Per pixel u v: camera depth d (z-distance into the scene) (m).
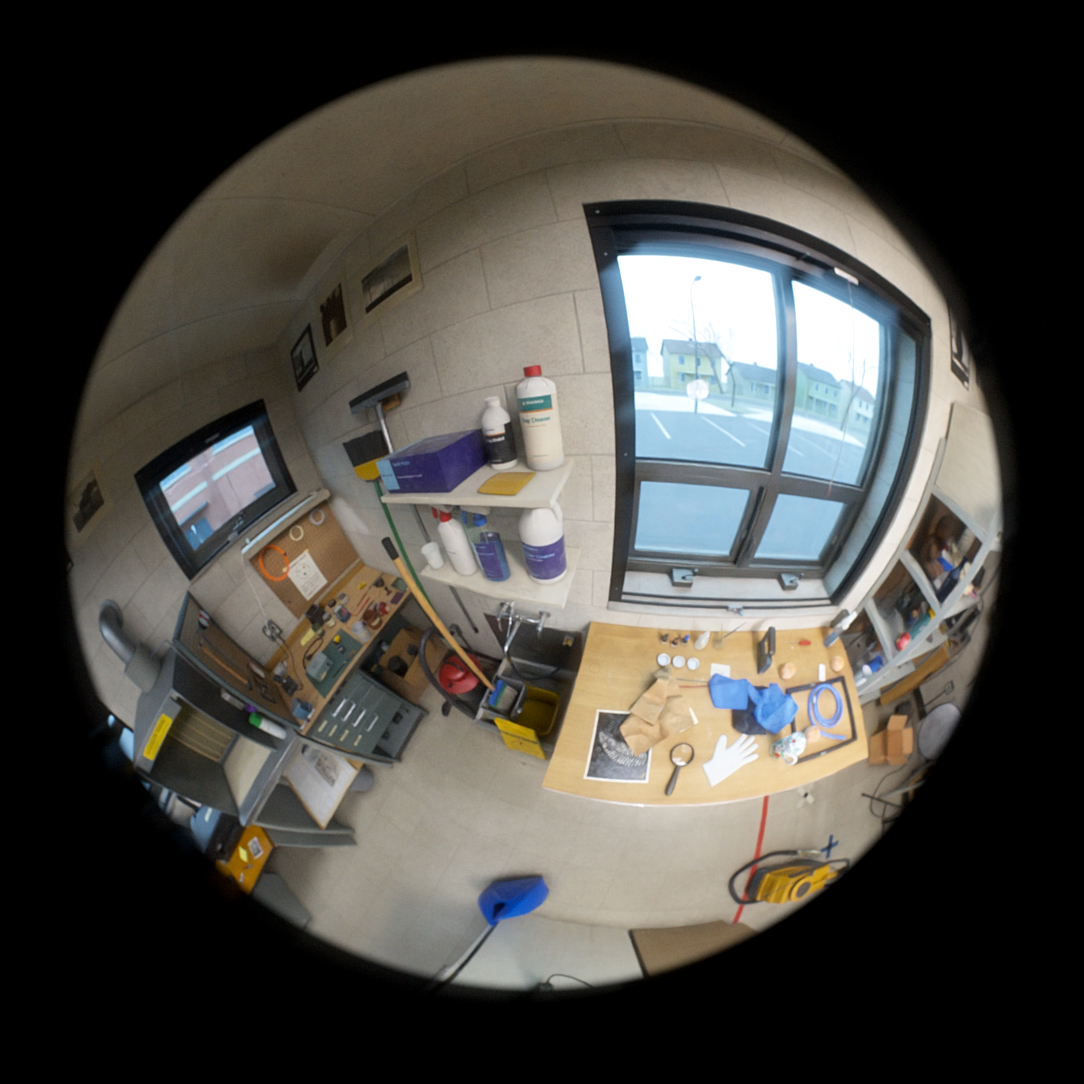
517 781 0.925
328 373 0.675
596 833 0.562
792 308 0.235
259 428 0.791
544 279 0.359
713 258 0.277
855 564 0.384
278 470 0.965
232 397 0.494
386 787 0.792
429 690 1.521
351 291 0.437
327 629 1.036
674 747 0.461
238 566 0.653
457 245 0.326
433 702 1.433
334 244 0.261
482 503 0.479
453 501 0.504
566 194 0.194
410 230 0.292
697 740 0.456
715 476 0.650
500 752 1.105
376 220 0.250
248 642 0.633
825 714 0.256
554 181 0.169
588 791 0.414
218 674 0.248
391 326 0.508
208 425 0.401
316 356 0.635
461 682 1.310
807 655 0.487
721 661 0.660
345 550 1.376
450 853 0.448
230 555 0.608
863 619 0.384
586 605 0.926
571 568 0.691
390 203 0.201
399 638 1.650
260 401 0.672
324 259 0.304
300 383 0.748
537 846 0.526
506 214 0.254
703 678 0.634
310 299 0.458
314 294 0.443
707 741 0.439
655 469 0.722
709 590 0.809
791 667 0.463
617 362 0.443
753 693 0.492
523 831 0.622
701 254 0.282
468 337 0.491
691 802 0.285
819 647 0.476
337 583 1.306
